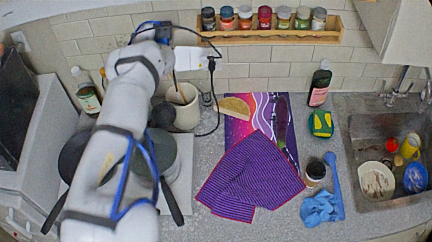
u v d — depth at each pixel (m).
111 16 1.016
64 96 1.251
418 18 0.594
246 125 1.234
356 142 1.358
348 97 1.284
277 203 1.057
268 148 1.172
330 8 0.977
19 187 0.895
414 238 1.410
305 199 1.032
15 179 0.912
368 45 1.095
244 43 1.026
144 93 0.491
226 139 1.204
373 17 0.743
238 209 1.054
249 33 0.992
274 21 1.023
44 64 1.193
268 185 1.092
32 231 1.089
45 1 0.608
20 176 0.918
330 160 1.093
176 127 1.249
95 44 1.113
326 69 1.102
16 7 0.604
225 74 1.245
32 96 1.038
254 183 1.100
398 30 0.637
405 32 0.638
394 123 1.287
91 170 0.369
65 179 1.014
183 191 1.022
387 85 1.269
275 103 1.284
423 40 0.647
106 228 0.303
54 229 1.084
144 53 0.524
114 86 0.478
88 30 1.058
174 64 0.727
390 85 1.267
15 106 0.923
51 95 1.140
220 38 1.032
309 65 1.195
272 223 1.021
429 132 1.207
